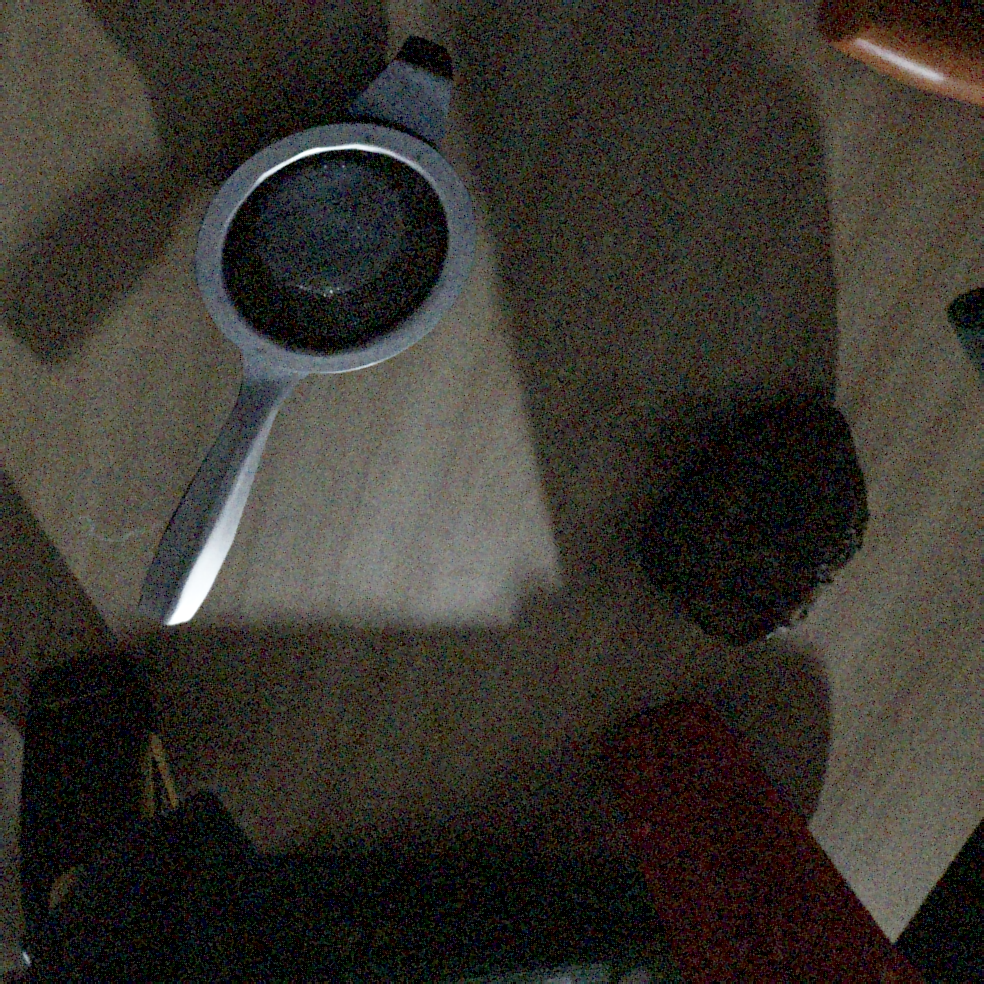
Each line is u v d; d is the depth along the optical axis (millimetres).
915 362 289
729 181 251
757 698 347
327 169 229
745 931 271
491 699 322
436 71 208
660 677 332
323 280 241
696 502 283
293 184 229
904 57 218
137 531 267
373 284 240
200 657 291
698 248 258
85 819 244
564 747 340
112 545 267
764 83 240
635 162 244
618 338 266
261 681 300
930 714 370
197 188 226
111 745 258
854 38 217
